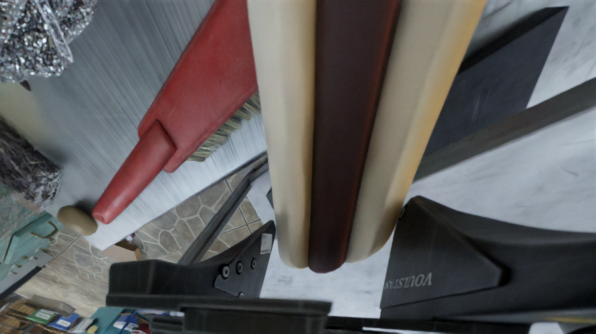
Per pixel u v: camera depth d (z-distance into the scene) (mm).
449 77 56
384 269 212
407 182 78
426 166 139
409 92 59
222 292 78
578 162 107
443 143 420
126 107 155
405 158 70
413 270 71
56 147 201
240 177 766
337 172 80
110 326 2635
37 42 106
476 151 117
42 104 168
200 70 97
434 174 127
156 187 216
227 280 77
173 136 127
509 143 107
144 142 131
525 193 124
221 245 1160
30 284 3183
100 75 141
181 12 108
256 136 151
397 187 78
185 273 54
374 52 54
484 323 53
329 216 94
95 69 139
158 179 206
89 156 201
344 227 97
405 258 78
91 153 198
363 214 91
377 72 58
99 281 2248
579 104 96
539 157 109
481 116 374
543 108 109
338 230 98
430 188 134
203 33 87
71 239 1529
